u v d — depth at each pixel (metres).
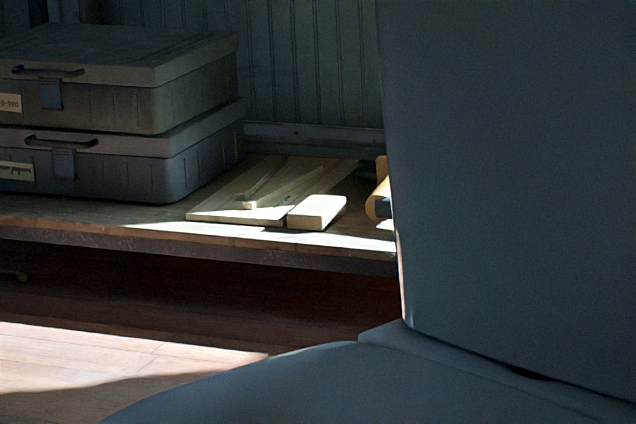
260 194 2.909
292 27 3.213
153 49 2.994
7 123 3.020
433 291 1.506
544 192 1.378
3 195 3.063
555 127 1.353
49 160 3.006
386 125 1.507
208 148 3.039
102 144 2.955
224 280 3.012
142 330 2.802
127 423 1.347
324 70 3.211
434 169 1.465
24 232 2.949
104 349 2.731
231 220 2.843
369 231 2.771
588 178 1.342
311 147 3.245
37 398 2.557
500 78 1.382
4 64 2.985
